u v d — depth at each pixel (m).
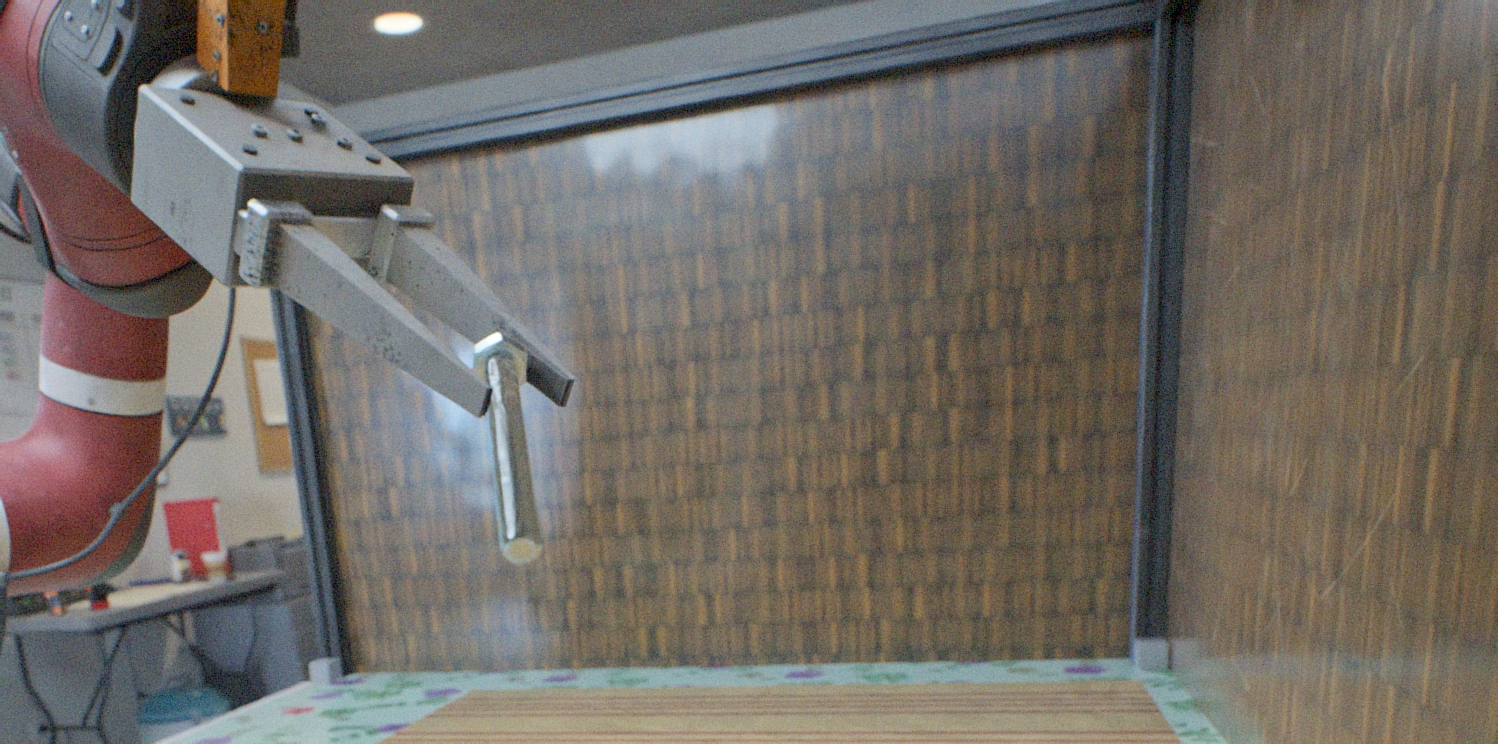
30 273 4.184
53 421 1.021
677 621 1.780
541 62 5.743
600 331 1.698
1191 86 1.368
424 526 1.868
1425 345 0.667
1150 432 1.479
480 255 1.723
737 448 1.682
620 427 1.727
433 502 1.852
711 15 5.296
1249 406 1.084
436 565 1.879
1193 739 1.199
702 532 1.731
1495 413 0.578
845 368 1.608
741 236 1.604
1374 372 0.751
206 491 5.151
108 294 0.614
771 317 1.620
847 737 1.316
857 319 1.587
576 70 5.747
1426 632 0.665
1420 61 0.675
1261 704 1.037
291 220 0.408
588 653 1.839
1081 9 1.383
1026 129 1.466
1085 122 1.445
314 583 1.913
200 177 0.419
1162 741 1.198
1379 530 0.741
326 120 0.462
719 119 1.573
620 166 1.628
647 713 1.512
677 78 1.539
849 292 1.581
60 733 4.327
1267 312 1.019
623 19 5.252
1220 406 1.208
